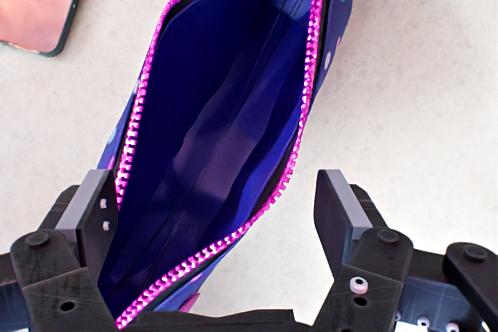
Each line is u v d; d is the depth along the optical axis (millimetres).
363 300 86
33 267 99
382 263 103
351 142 282
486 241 281
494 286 97
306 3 267
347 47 286
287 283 275
